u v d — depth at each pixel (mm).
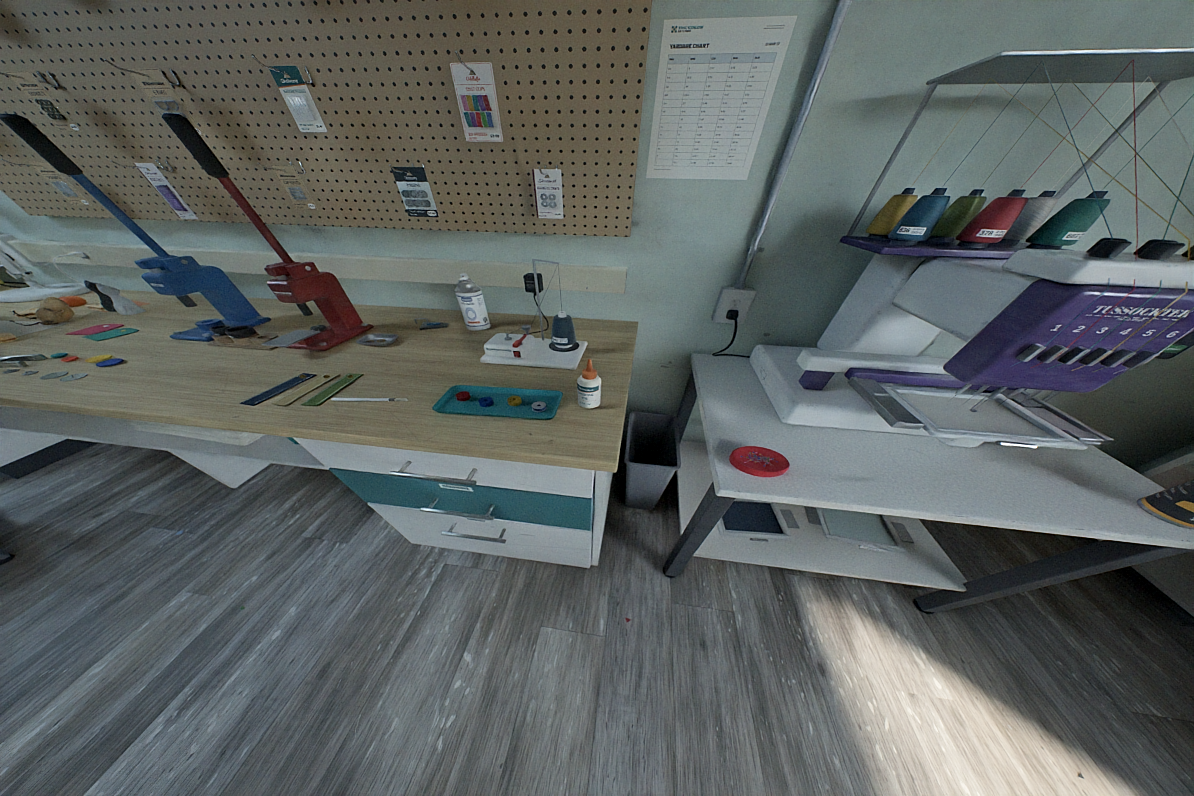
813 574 1047
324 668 823
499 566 1051
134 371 686
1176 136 579
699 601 972
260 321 916
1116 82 507
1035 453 662
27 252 1078
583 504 646
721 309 897
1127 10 493
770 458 617
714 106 629
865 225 740
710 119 643
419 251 929
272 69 603
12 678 796
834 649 876
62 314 895
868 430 702
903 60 557
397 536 1134
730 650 870
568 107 638
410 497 739
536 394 633
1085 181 638
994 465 631
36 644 855
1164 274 359
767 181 704
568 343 757
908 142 630
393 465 631
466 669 826
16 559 1043
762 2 532
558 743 719
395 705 767
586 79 606
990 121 596
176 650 849
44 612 918
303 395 616
